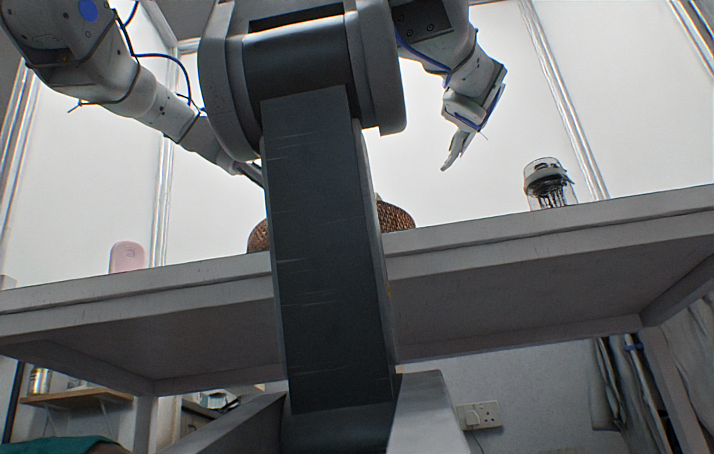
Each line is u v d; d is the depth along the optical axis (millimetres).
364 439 440
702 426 1240
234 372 1122
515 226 666
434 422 282
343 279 492
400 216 816
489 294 862
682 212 654
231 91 551
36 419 1908
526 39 1526
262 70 546
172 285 684
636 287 919
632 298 979
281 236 511
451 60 735
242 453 365
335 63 540
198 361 1036
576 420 1761
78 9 656
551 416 1773
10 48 2458
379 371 466
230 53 557
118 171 1206
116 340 860
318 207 513
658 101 963
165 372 1086
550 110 1398
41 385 1776
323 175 522
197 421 2658
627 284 897
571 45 1315
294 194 521
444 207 1299
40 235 899
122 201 1203
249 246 828
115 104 772
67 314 693
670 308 952
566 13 1316
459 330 1047
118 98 756
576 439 1734
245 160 617
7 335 689
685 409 988
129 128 1294
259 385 5048
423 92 1478
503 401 1808
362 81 544
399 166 1371
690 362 1286
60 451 1404
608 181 1222
